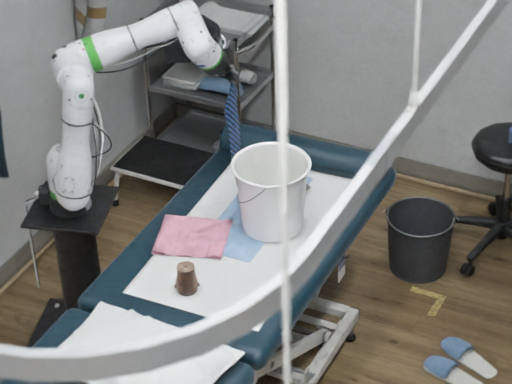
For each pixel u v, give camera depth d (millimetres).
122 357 1570
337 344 4756
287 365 1401
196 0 5765
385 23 5481
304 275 1726
